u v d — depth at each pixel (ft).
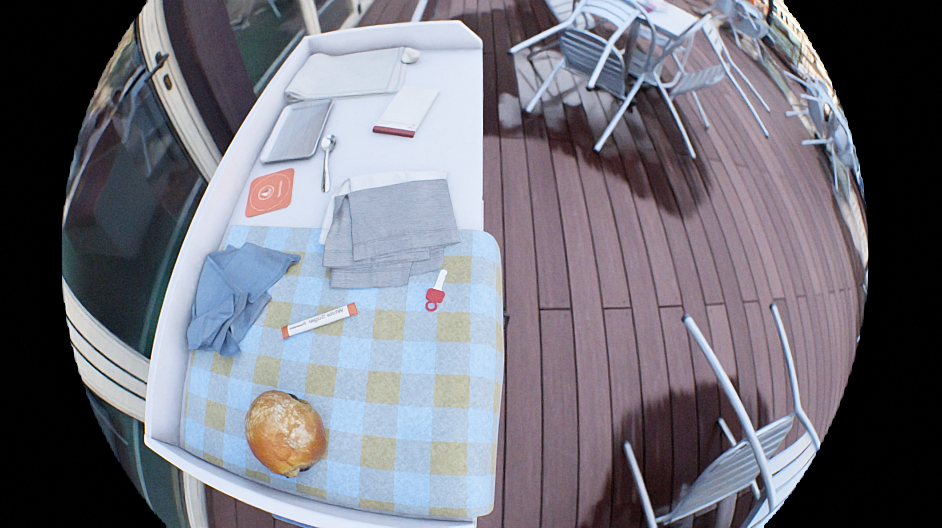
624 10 4.931
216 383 1.279
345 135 2.052
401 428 1.228
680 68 6.519
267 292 1.509
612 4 4.970
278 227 1.701
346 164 1.922
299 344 1.392
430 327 1.431
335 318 1.425
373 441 1.200
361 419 1.243
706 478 2.190
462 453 1.167
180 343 1.294
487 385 1.340
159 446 0.886
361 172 1.886
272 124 2.133
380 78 2.331
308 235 1.671
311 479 1.104
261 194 1.831
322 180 1.847
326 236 1.626
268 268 1.570
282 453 1.006
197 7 2.105
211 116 3.148
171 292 1.271
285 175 1.896
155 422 0.974
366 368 1.348
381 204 1.694
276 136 2.072
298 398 1.274
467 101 2.185
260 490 0.946
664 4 5.492
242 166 1.844
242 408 1.233
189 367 1.316
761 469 1.567
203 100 2.938
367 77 2.356
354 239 1.590
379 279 1.532
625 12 4.917
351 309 1.446
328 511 0.925
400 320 1.450
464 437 1.199
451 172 1.867
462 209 1.743
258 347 1.377
